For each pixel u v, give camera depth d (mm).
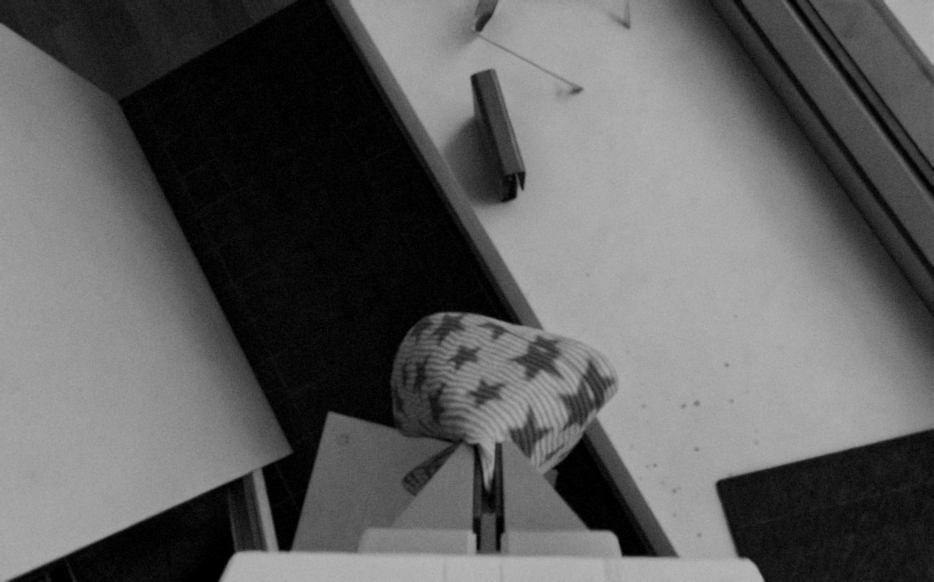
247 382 1252
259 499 1097
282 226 1352
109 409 799
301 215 1352
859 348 571
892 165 521
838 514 548
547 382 183
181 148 1395
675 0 631
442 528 133
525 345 200
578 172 614
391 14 653
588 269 600
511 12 643
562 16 638
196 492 880
